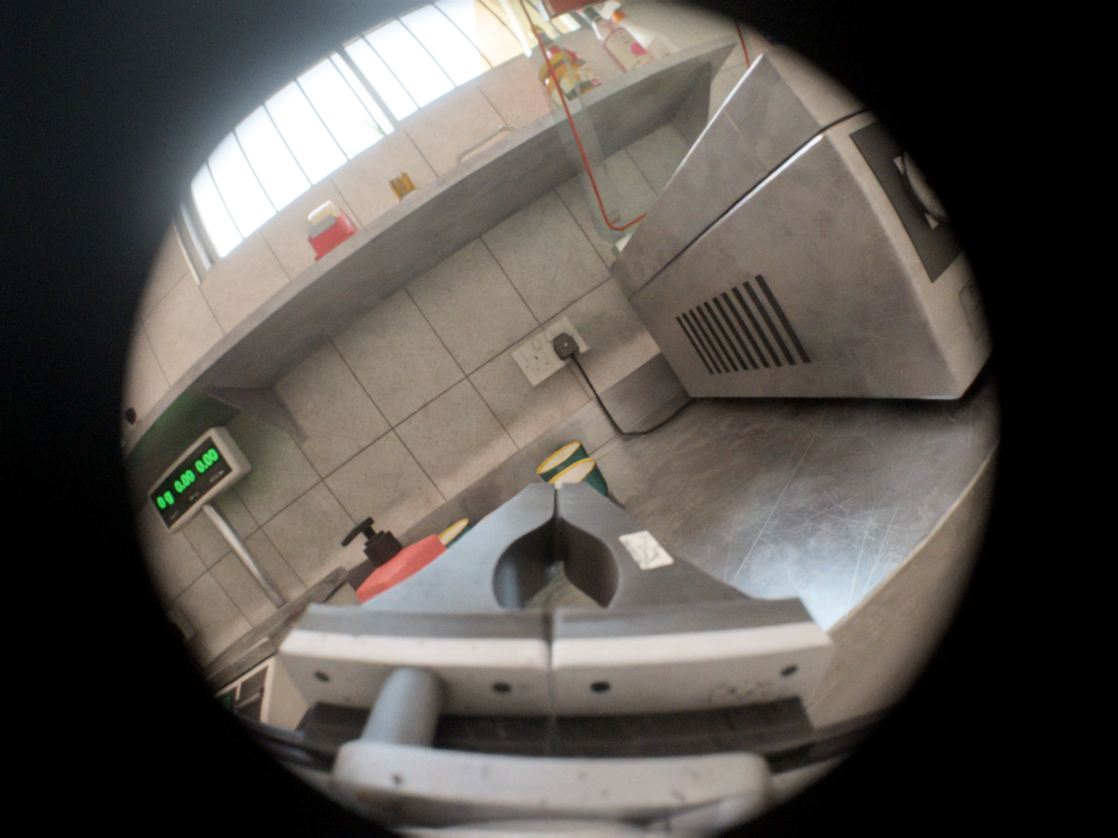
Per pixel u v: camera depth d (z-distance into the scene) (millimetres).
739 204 314
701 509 374
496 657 52
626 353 869
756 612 57
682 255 441
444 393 835
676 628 56
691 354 581
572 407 865
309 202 776
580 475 599
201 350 771
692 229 393
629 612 59
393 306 812
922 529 192
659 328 625
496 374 843
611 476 632
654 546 90
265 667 443
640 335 870
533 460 842
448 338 828
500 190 690
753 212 305
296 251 781
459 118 795
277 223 771
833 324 303
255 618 823
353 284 660
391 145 785
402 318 815
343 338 805
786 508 294
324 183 776
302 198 773
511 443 857
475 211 706
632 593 76
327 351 803
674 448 567
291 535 821
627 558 87
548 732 53
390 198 794
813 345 340
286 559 823
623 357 869
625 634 56
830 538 237
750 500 335
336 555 834
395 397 825
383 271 690
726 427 515
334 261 571
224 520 689
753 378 469
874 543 209
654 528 398
